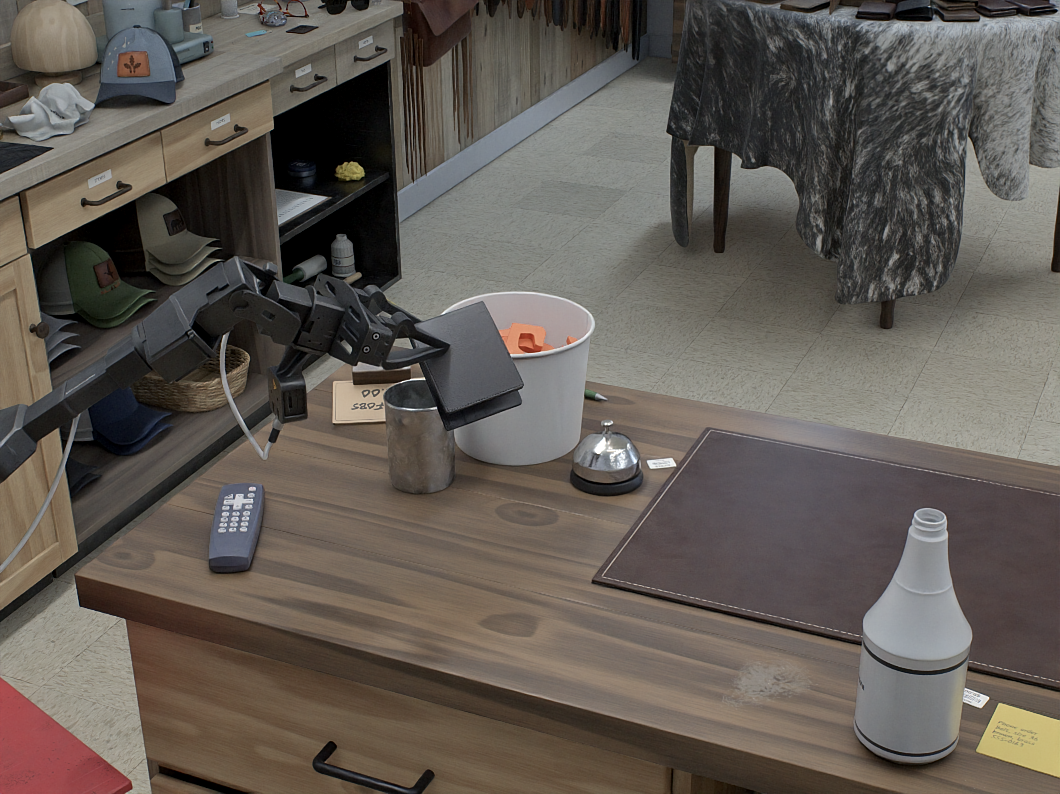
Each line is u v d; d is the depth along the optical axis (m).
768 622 1.527
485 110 5.677
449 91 5.391
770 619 1.526
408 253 4.959
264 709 1.619
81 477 3.364
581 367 1.801
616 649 1.493
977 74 3.965
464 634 1.518
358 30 3.966
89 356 3.300
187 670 1.643
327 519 1.713
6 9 3.413
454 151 5.504
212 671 1.628
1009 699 1.418
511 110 5.879
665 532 1.671
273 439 1.539
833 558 1.622
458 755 1.532
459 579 1.604
